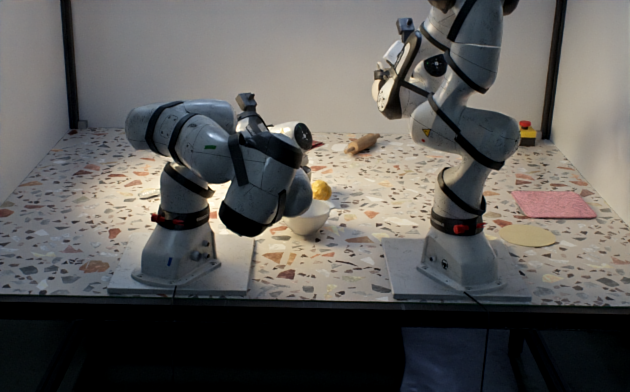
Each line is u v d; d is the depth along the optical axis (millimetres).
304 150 2101
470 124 1900
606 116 2550
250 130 1983
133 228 2272
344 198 2516
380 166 2795
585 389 3203
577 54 2829
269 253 2145
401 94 2225
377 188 2601
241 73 3063
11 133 2475
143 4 2978
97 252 2126
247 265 2045
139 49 3032
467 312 1896
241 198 1678
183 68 3056
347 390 3160
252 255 2132
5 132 2424
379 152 2933
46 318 1900
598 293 1983
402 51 2183
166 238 1959
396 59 2350
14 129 2500
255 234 1709
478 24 1865
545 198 2532
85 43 3024
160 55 3040
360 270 2067
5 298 1898
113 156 2825
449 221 1978
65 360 2901
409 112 2255
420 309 1896
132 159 2801
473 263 1942
